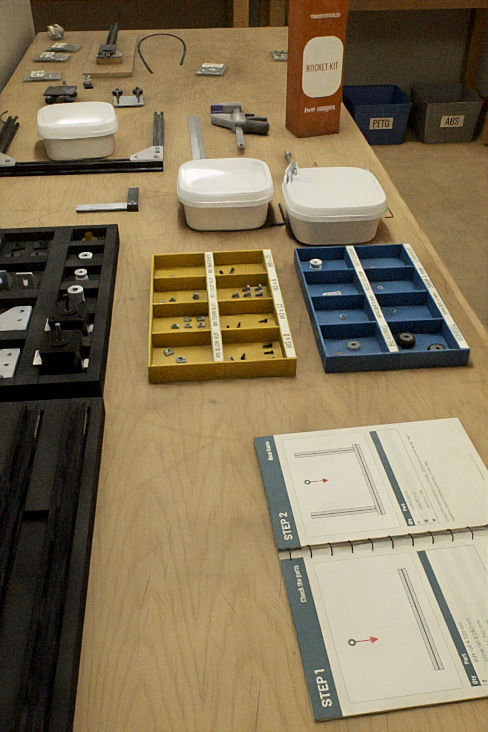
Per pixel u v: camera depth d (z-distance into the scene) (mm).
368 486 686
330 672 540
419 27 4041
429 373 836
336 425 765
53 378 781
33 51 2014
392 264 1036
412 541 632
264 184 1103
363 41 4059
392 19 4004
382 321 879
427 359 837
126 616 581
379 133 3848
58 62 1921
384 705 519
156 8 3869
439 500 672
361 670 541
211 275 969
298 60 1377
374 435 743
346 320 920
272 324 913
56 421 734
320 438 740
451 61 4165
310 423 767
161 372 815
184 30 2213
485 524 649
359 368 836
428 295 935
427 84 4040
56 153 1348
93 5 3834
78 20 3871
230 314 932
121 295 975
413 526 647
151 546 637
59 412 746
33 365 800
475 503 669
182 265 1030
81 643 560
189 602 592
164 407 789
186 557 628
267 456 719
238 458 725
